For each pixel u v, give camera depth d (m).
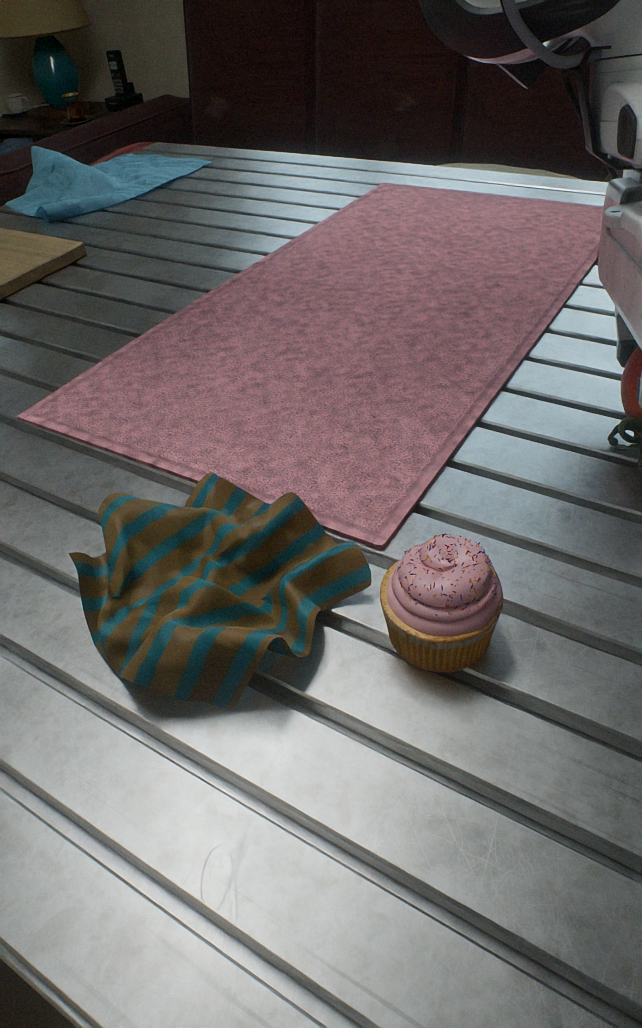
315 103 2.011
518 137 1.763
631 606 0.379
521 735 0.327
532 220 0.804
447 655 0.344
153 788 0.321
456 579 0.333
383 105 1.881
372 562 0.432
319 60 1.944
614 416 0.519
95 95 2.559
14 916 0.283
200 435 0.527
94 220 0.940
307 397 0.555
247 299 0.701
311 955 0.265
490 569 0.342
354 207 0.883
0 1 2.051
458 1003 0.249
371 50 1.831
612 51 0.362
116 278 0.780
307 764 0.325
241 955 0.277
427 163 1.922
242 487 0.476
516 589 0.395
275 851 0.295
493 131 1.790
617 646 0.364
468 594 0.330
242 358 0.611
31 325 0.706
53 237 0.853
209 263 0.791
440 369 0.572
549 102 1.685
